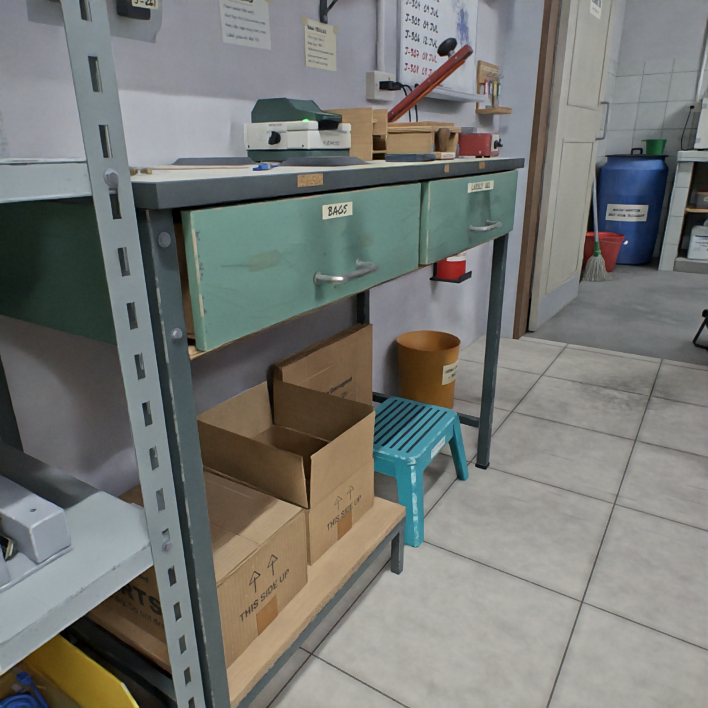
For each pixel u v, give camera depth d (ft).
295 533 3.011
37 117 2.771
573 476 5.240
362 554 3.448
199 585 2.175
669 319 9.912
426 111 6.195
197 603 2.205
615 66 14.410
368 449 3.676
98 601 1.788
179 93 3.443
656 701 3.114
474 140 4.297
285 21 4.102
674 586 3.923
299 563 3.102
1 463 2.424
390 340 6.459
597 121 9.976
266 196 1.997
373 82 5.070
